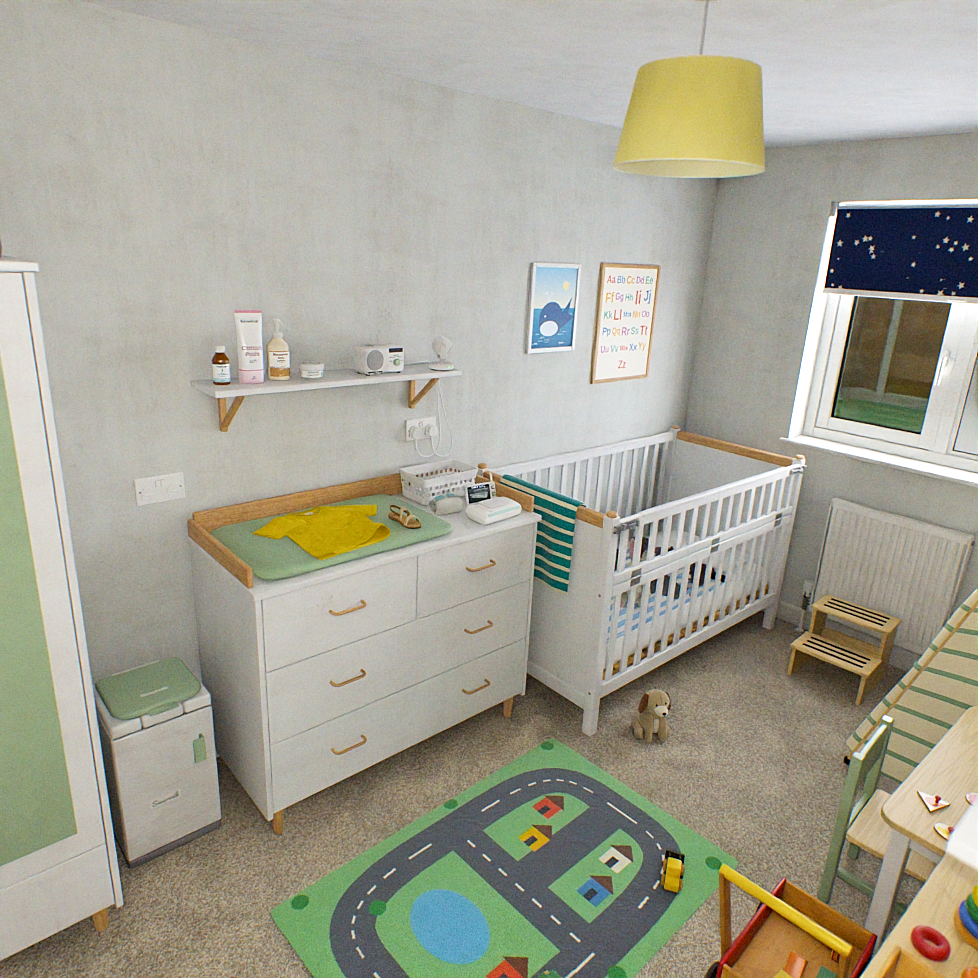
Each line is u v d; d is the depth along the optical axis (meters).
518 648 2.790
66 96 1.820
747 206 3.613
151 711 2.027
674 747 2.782
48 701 1.655
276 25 1.907
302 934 1.948
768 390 3.693
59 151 1.840
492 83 2.439
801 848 2.327
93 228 1.934
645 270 3.495
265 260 2.264
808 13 1.623
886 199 3.136
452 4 1.678
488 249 2.837
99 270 1.969
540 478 3.327
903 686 2.656
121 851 2.174
